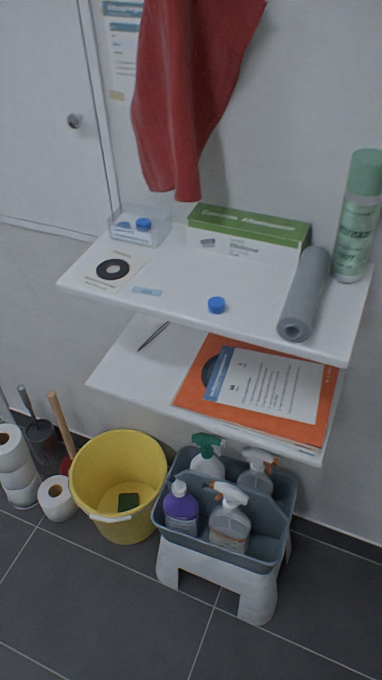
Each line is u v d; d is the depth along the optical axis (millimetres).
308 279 733
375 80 655
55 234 1102
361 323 925
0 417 1897
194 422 937
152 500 1359
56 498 1546
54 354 1440
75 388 1522
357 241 743
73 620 1388
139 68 708
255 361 1008
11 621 1392
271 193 824
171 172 797
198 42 691
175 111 677
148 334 1103
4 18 802
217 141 802
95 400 1521
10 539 1558
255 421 905
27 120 918
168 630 1361
